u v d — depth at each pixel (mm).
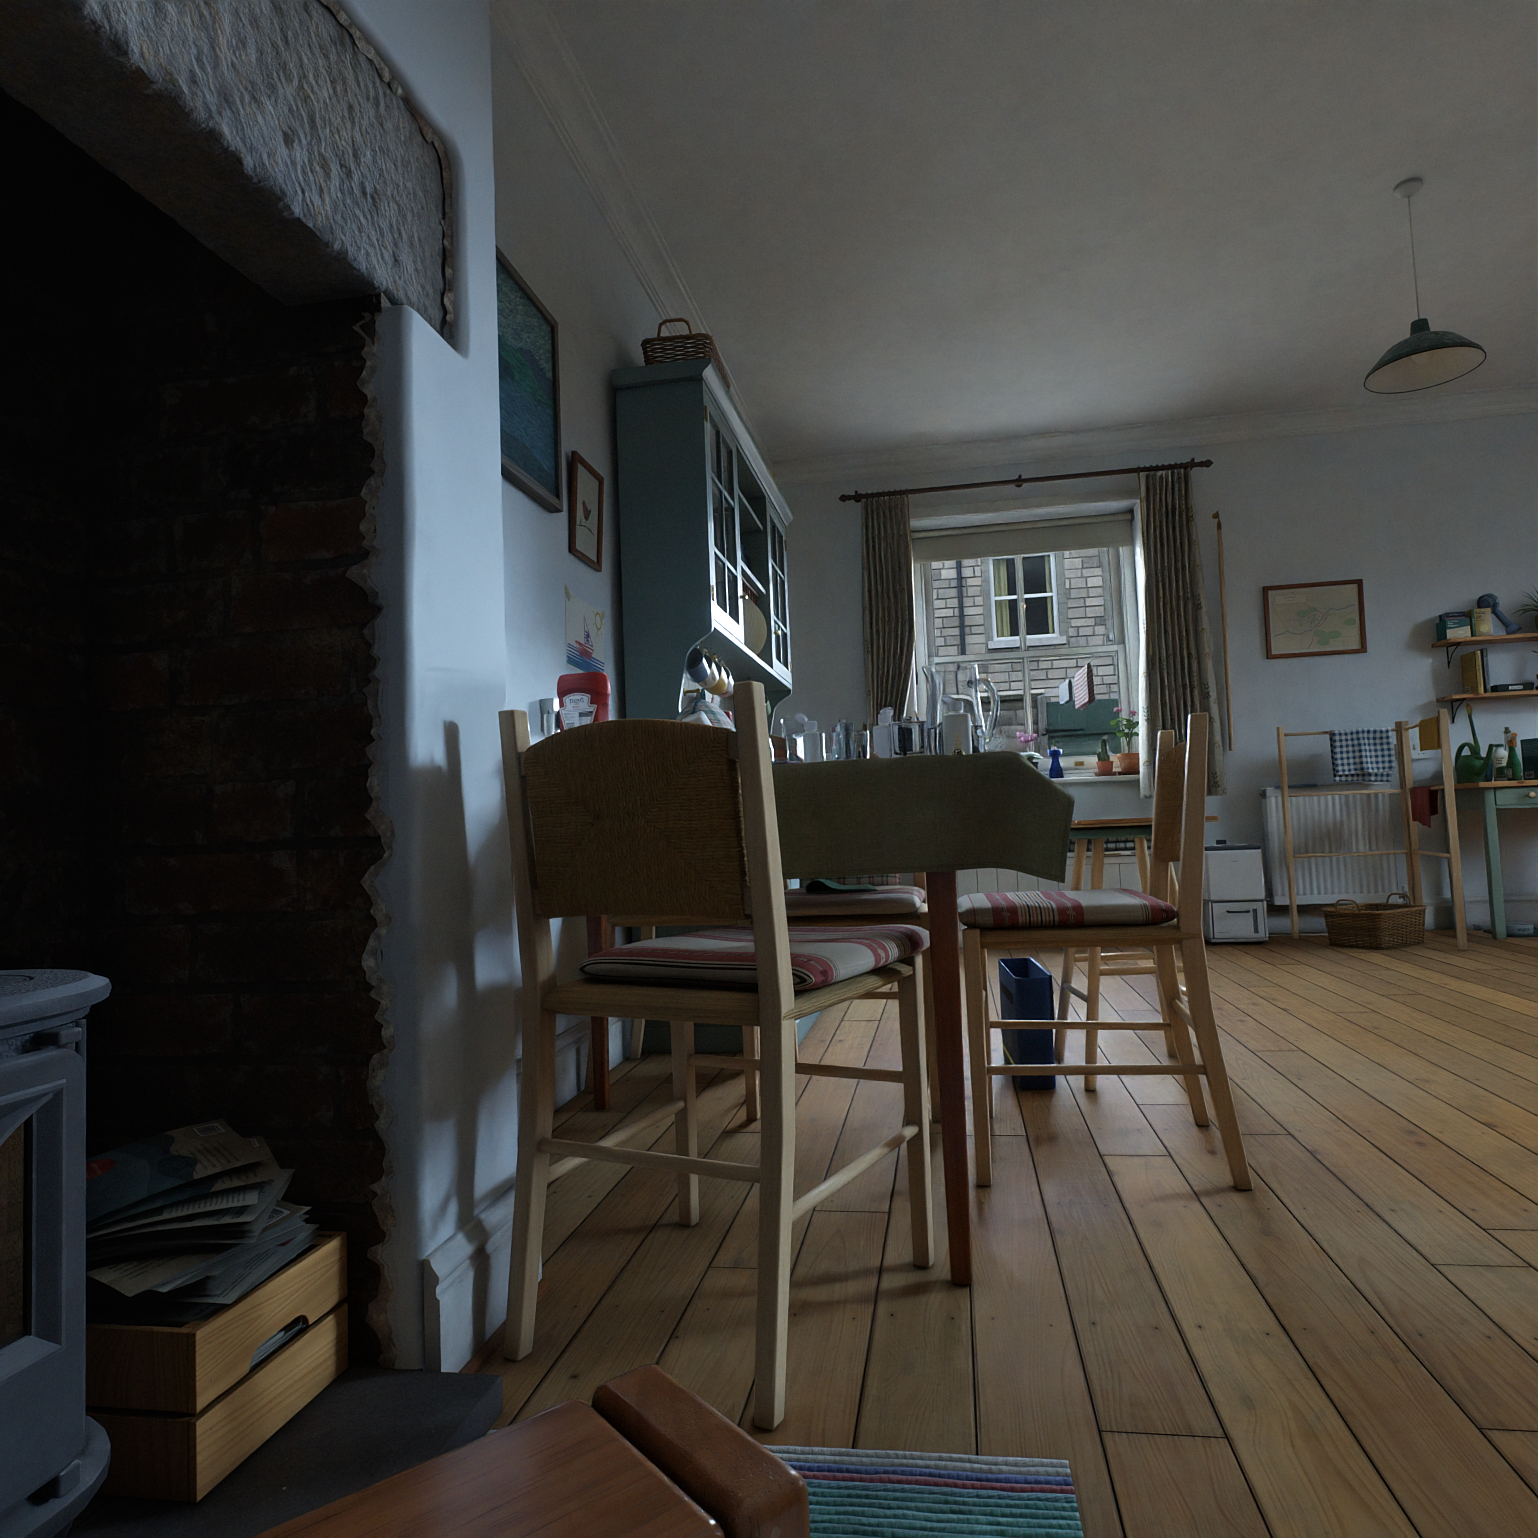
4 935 1160
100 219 1295
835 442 5351
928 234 3488
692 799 1173
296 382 1264
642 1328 1310
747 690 1143
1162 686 5189
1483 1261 1399
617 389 3097
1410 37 2680
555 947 2471
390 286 1261
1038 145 3049
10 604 1188
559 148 2792
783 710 5614
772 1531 215
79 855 1265
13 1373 691
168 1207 1022
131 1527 904
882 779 1415
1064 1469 981
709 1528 209
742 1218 1665
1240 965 4110
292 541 1254
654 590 3040
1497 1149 1840
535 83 2588
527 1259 1262
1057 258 3673
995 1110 2218
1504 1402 1071
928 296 3901
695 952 1317
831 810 1421
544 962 1324
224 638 1266
